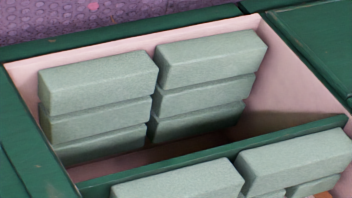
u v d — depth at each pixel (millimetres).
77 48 1734
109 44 1692
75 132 1786
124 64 1696
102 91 1686
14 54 1691
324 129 1661
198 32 1777
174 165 1511
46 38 1741
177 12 1869
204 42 1782
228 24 1800
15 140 1450
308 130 1631
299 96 1813
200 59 1743
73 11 1704
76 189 1419
